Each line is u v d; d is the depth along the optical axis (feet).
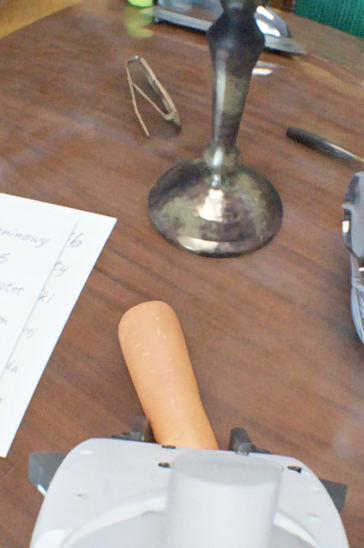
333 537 0.348
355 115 1.657
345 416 0.954
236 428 0.841
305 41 2.052
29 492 0.825
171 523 0.221
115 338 1.047
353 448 0.909
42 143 1.455
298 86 1.754
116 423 0.928
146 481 0.436
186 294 1.127
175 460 0.242
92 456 0.517
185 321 1.082
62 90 1.660
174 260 1.186
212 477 0.219
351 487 0.857
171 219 1.213
